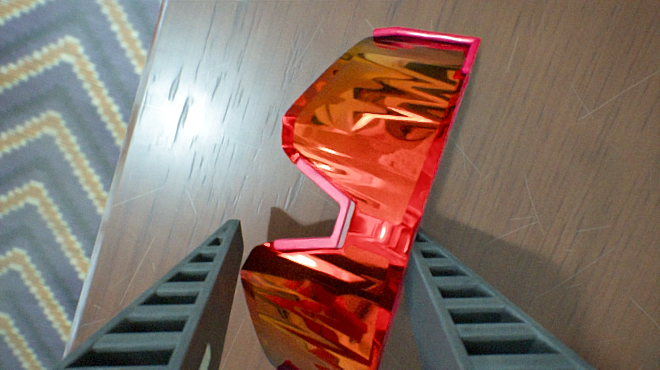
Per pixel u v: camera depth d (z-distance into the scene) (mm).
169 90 145
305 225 155
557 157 154
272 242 119
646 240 160
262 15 142
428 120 111
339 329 115
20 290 994
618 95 151
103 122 937
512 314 86
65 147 943
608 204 157
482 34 146
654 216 159
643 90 151
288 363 134
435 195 155
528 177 155
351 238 110
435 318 87
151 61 144
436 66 121
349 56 129
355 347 115
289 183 152
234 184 152
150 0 898
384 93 118
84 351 75
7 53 907
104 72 919
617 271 162
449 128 111
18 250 978
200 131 148
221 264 102
